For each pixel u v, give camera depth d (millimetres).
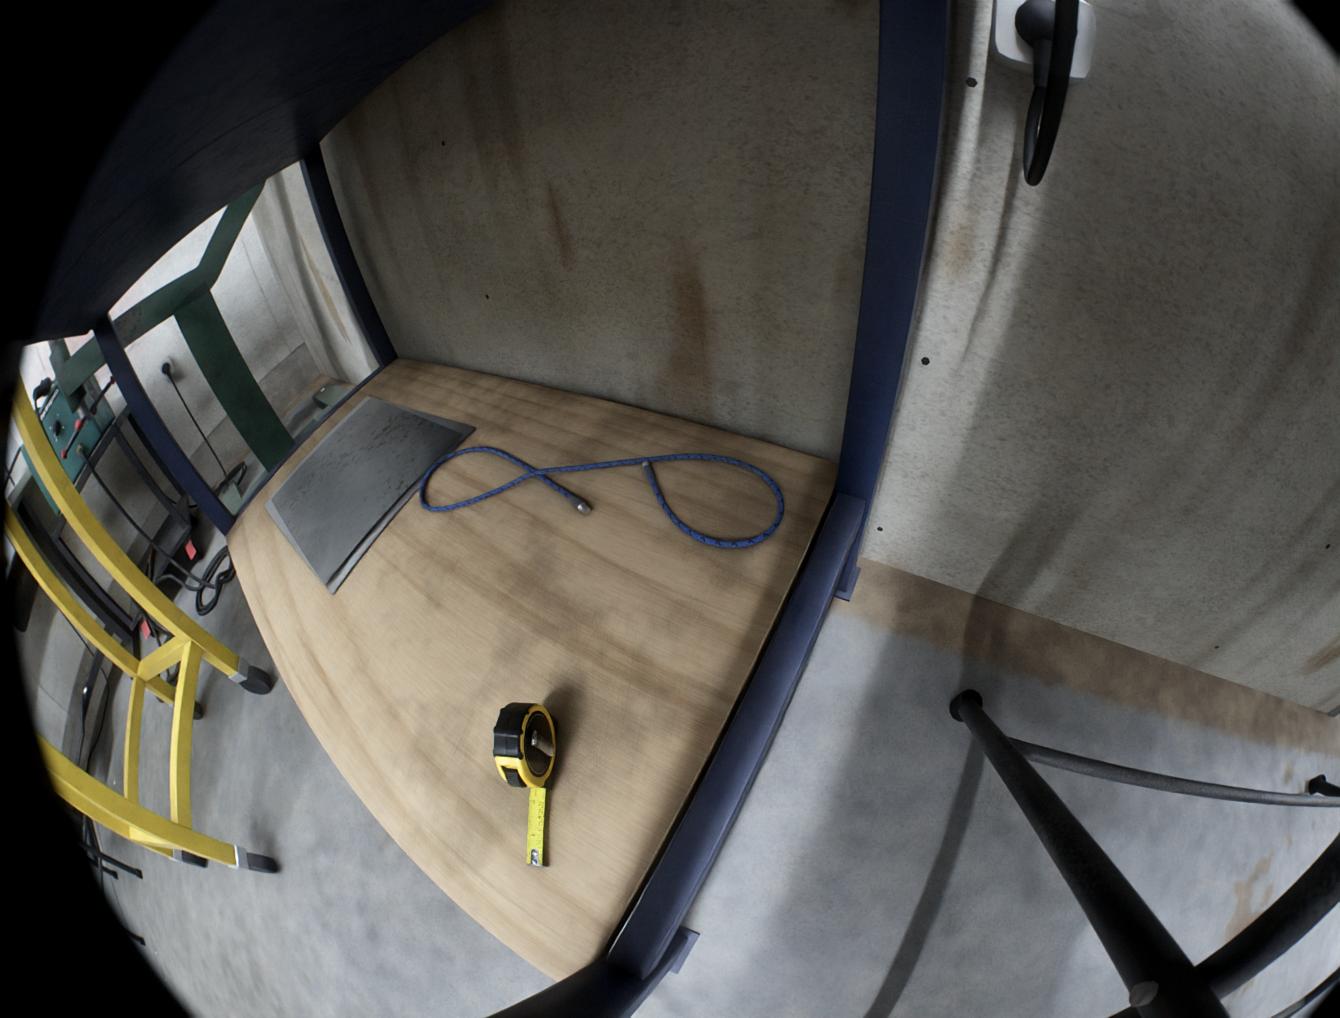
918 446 461
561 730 313
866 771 452
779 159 300
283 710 449
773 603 383
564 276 483
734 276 405
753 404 520
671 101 284
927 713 490
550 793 281
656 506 456
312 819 350
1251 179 113
